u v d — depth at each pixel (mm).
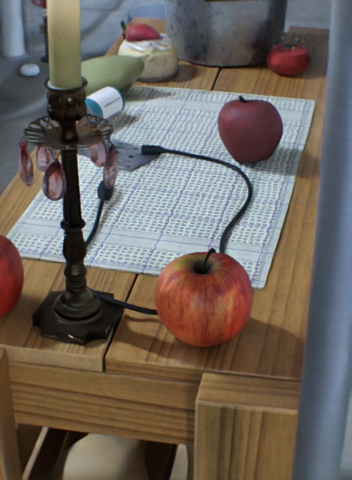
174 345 742
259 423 684
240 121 980
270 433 687
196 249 863
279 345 742
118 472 1003
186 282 711
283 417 677
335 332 391
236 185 971
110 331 755
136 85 1212
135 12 3683
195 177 985
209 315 708
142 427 756
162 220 908
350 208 362
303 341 747
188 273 717
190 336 722
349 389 412
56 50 649
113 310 766
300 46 1255
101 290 808
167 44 1224
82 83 677
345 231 367
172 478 1129
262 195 953
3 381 736
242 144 987
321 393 407
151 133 1079
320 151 1050
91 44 3981
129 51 1220
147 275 829
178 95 1182
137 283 818
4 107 3512
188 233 887
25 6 3950
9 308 757
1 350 734
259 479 711
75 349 736
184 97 1176
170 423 748
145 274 830
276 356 730
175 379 726
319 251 378
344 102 343
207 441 701
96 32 3951
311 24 3776
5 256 743
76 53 654
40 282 818
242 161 1005
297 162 1019
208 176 986
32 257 849
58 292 788
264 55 1283
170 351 735
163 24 1442
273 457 698
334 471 432
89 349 737
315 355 400
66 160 696
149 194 954
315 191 967
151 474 1134
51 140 687
